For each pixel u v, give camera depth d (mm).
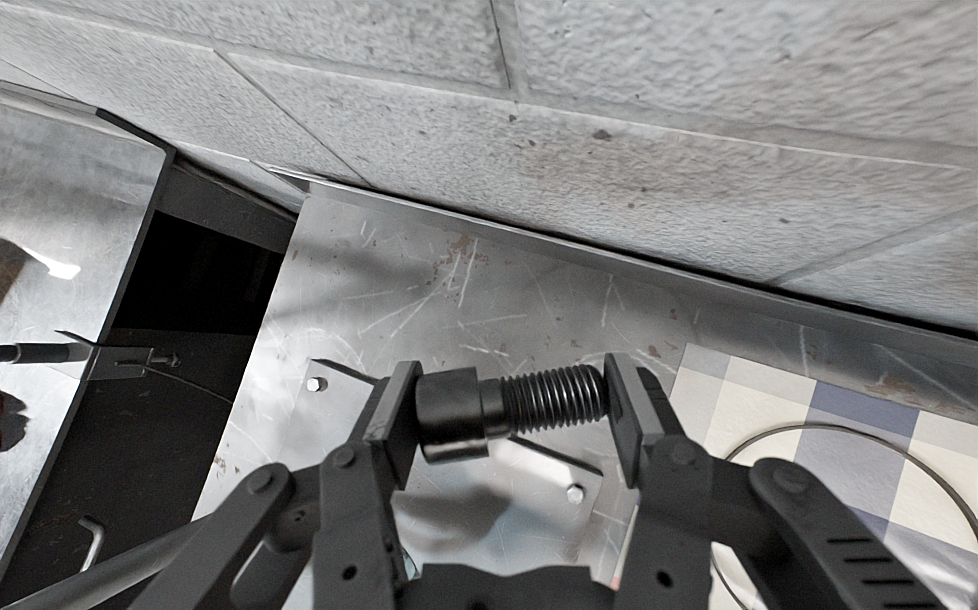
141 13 215
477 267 405
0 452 529
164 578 68
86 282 531
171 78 291
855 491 310
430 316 411
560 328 378
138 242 525
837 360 323
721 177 185
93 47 287
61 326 532
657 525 63
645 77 138
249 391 454
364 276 435
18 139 589
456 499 372
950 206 159
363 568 61
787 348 332
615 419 108
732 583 322
